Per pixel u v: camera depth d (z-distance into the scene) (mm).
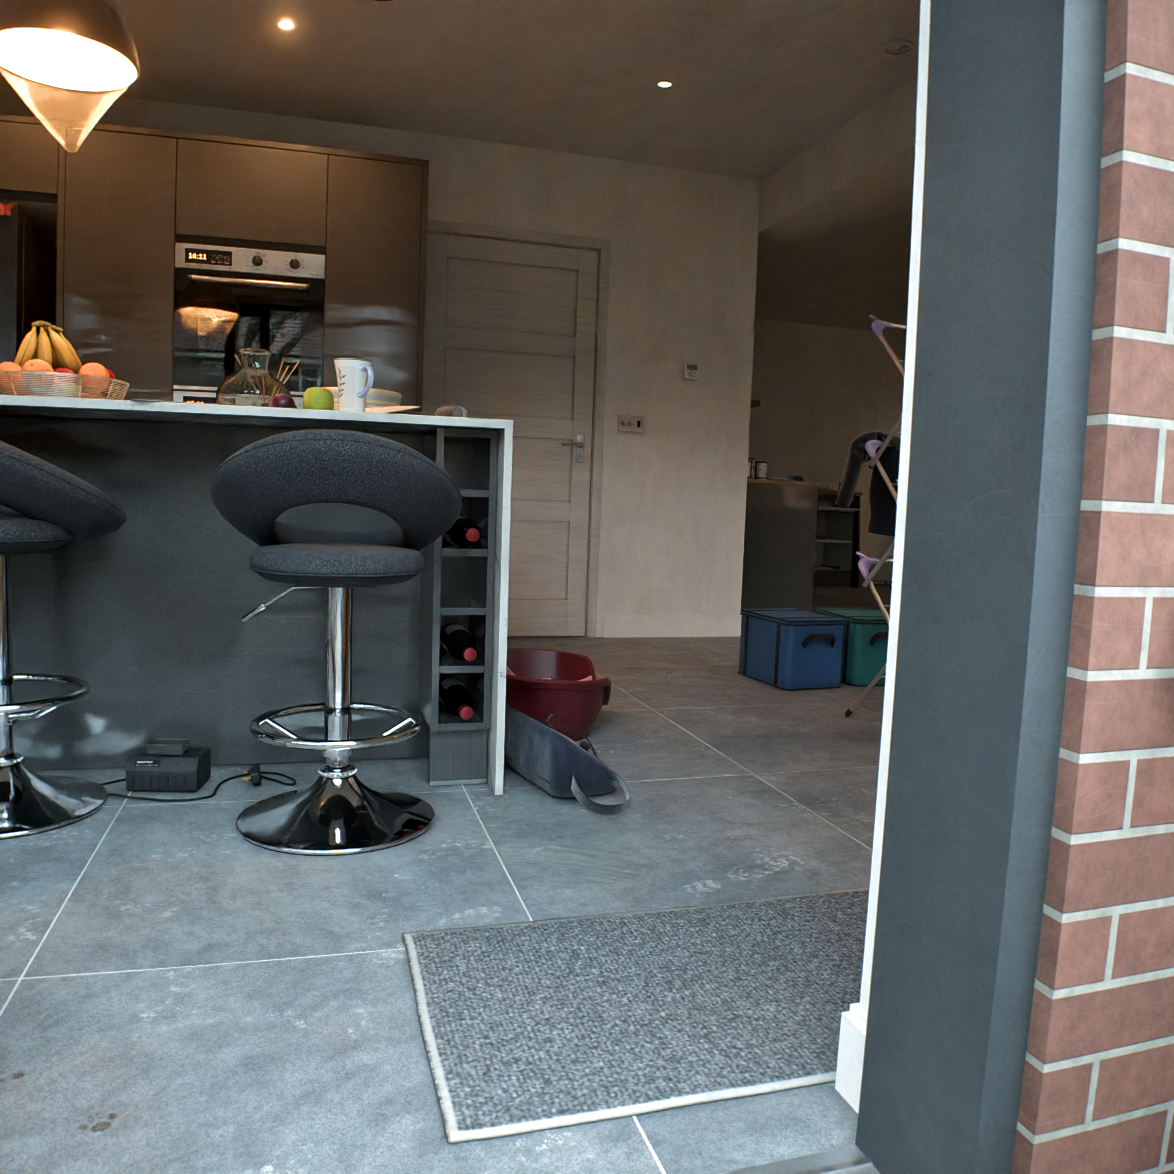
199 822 2009
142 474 2306
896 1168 968
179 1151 989
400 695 2549
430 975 1390
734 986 1396
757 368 8792
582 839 2008
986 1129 851
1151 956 857
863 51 3480
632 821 2133
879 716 3304
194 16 3352
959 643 893
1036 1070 841
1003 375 835
